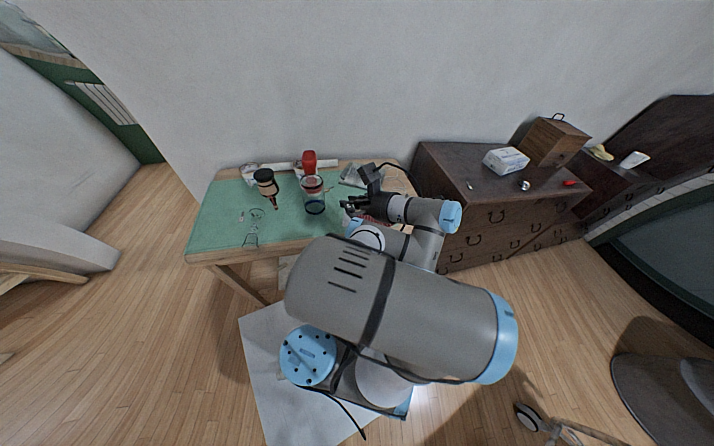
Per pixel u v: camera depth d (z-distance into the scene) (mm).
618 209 1352
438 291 131
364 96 723
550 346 1141
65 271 1020
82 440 700
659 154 1065
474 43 632
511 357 112
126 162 1641
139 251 1230
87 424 722
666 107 1031
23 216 826
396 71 671
